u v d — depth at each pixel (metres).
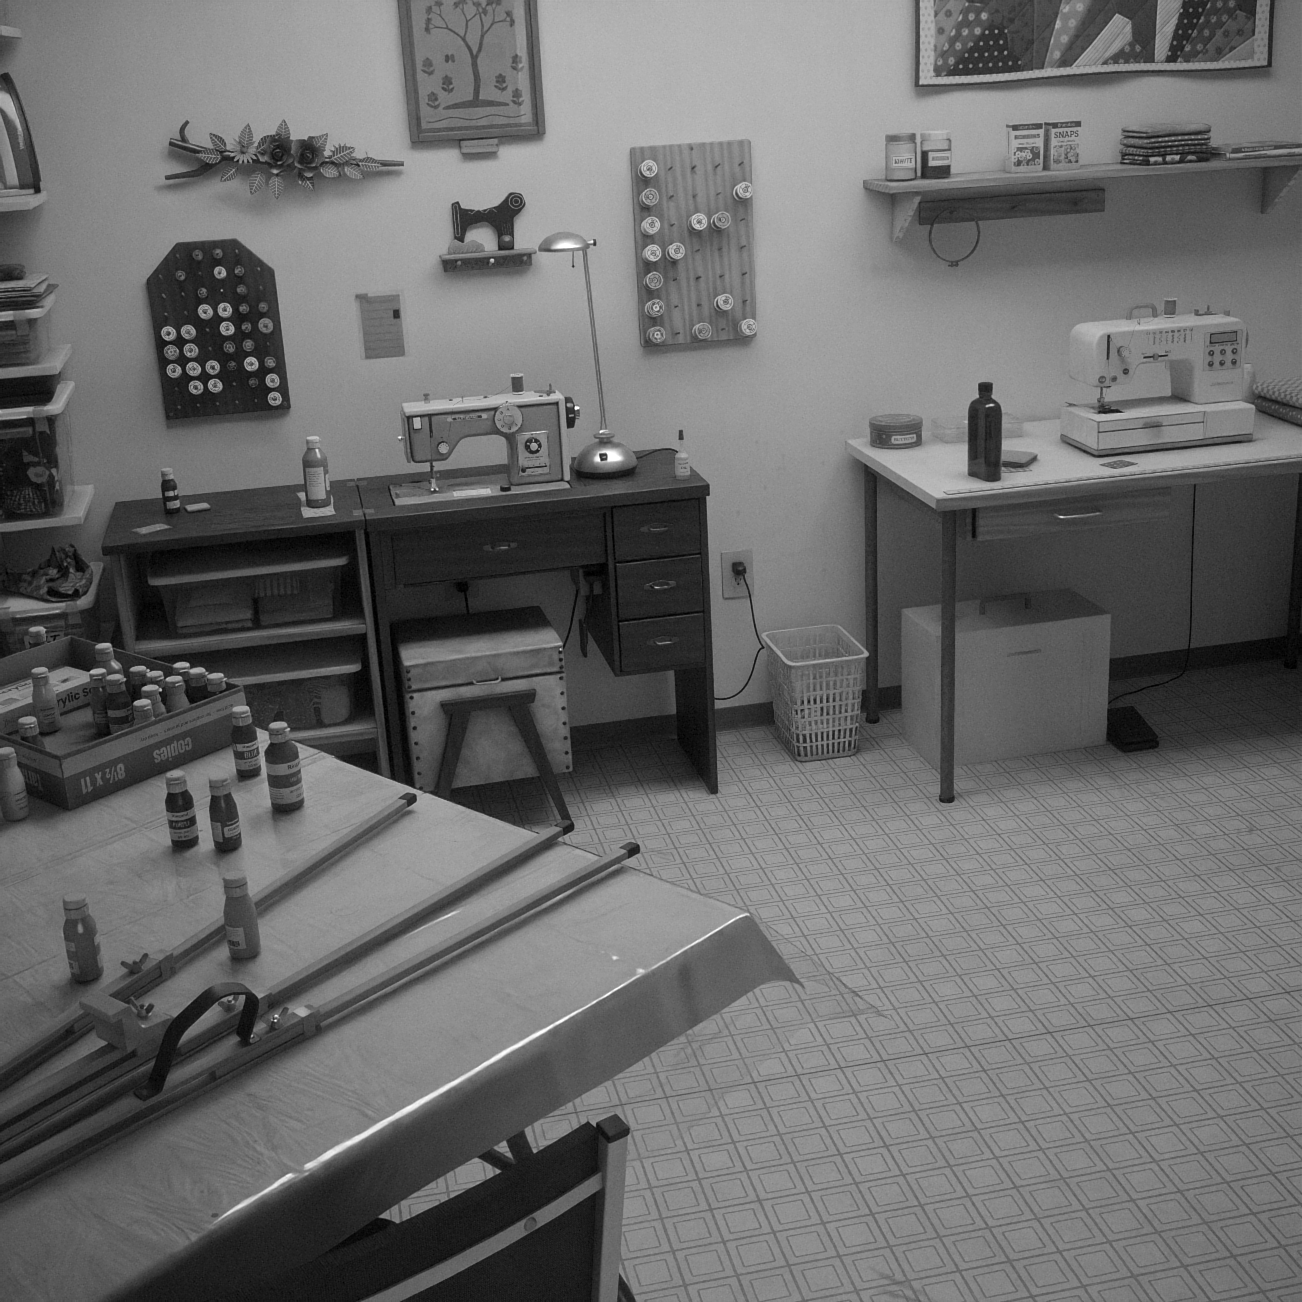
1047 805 3.918
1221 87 4.185
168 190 3.757
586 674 4.322
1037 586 4.510
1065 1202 2.590
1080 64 4.060
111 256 3.775
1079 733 4.203
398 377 3.990
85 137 3.688
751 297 4.088
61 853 2.205
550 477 3.872
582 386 4.088
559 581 4.230
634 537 3.821
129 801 2.353
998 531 3.740
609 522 3.805
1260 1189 2.594
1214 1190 2.598
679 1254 2.525
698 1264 2.502
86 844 2.227
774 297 4.117
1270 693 4.495
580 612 4.267
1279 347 4.439
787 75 3.958
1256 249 4.339
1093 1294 2.398
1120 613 4.588
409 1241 1.339
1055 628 4.096
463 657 3.769
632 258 4.017
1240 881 3.525
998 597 4.154
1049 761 4.153
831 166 4.046
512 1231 1.405
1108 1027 3.037
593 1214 1.495
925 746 4.185
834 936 3.398
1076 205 4.176
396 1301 1.346
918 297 4.193
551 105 3.870
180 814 2.181
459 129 3.835
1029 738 4.175
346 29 3.730
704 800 4.043
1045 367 4.320
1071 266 4.250
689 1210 2.619
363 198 3.848
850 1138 2.770
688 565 3.869
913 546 4.399
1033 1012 3.097
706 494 3.811
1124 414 3.949
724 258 4.045
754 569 4.328
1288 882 3.510
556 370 4.063
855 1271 2.470
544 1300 1.482
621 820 3.961
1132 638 4.620
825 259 4.114
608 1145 1.446
